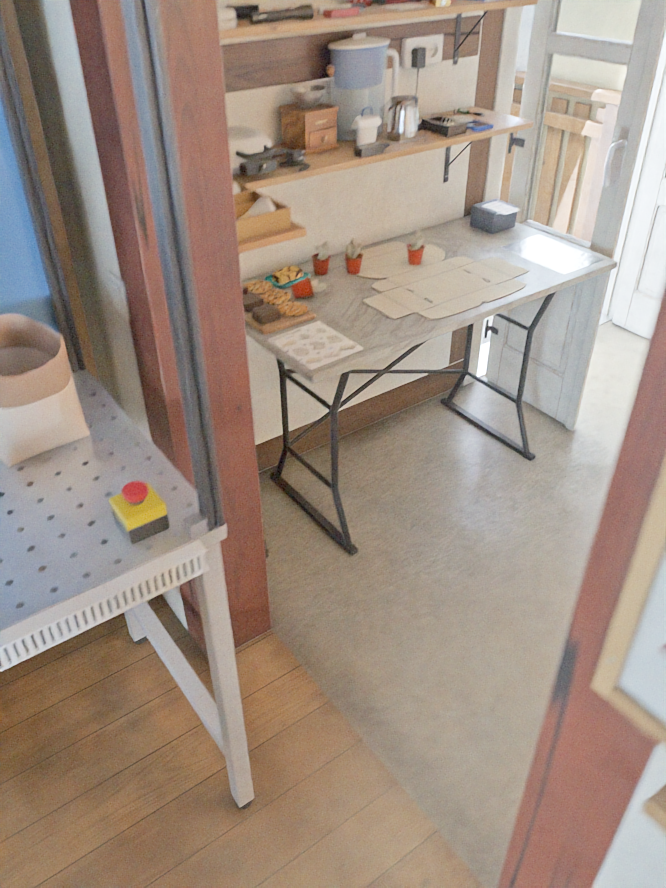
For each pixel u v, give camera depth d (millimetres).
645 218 3321
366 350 1934
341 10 1821
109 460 1358
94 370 1762
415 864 1632
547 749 848
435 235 2583
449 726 1902
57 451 1381
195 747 1860
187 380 1031
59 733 1894
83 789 1775
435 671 2037
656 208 3264
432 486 2674
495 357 3152
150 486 1213
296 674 2033
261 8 1881
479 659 2068
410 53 2231
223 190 1390
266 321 2022
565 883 921
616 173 2381
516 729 1894
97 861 1642
